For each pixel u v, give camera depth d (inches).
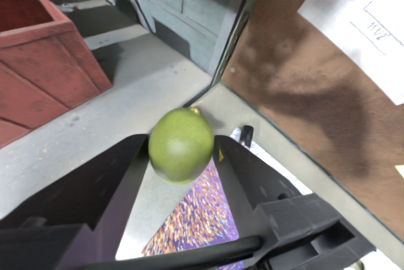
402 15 3.60
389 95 5.17
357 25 4.47
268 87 9.38
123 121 8.15
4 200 4.76
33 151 5.88
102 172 2.11
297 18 5.57
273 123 12.47
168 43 13.48
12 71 4.18
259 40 7.42
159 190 7.09
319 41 5.65
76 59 5.83
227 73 10.88
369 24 4.24
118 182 1.97
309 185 10.39
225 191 3.08
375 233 10.31
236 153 3.35
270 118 11.38
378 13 3.92
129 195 2.32
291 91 8.42
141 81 9.93
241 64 9.43
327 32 5.22
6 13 5.25
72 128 6.98
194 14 9.32
